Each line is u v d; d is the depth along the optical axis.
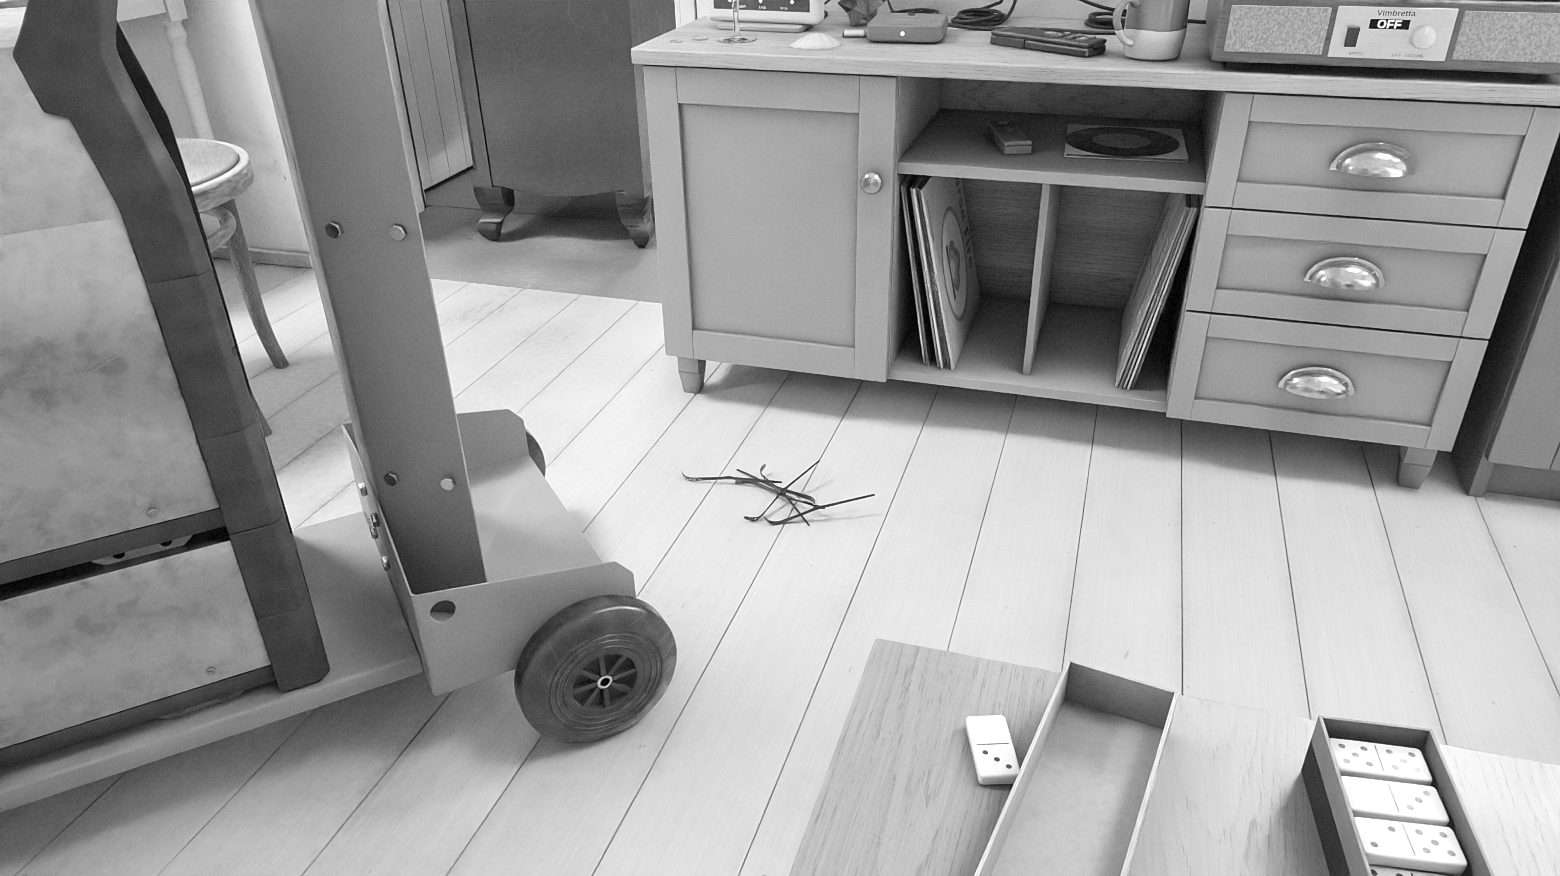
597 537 1.628
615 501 1.712
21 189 0.859
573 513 1.685
